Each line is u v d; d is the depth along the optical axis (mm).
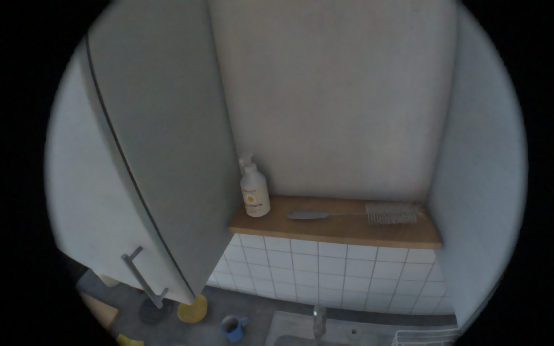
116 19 244
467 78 358
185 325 866
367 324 813
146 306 930
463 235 371
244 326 833
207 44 466
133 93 293
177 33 370
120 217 330
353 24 418
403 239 462
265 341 795
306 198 640
